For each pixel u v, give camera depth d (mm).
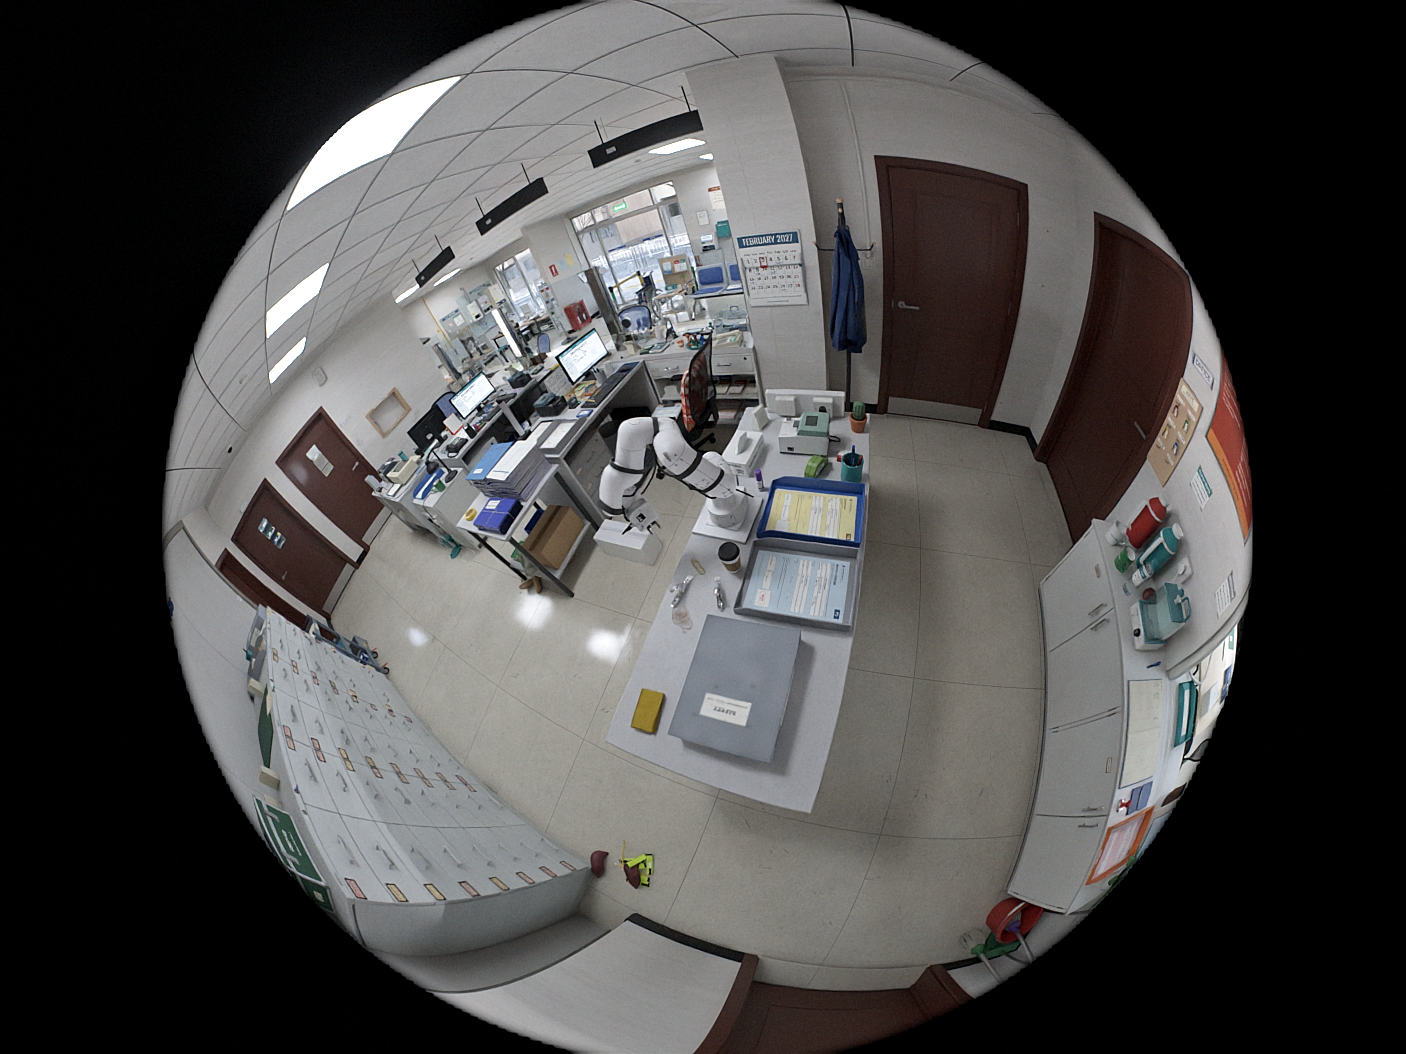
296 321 1016
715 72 669
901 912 707
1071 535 1525
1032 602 1414
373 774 770
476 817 1030
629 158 2499
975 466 2082
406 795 819
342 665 1498
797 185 1225
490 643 2136
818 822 1137
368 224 805
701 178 4270
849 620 883
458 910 404
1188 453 380
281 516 2194
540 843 1106
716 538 1190
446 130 459
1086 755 590
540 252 5155
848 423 1408
